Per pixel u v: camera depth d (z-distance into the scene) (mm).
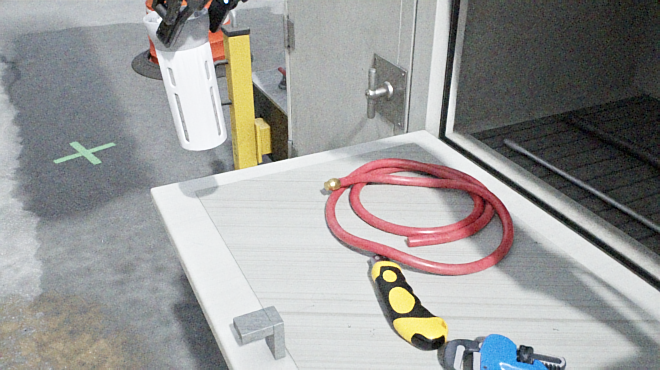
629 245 880
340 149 1105
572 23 1245
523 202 949
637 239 890
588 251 841
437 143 1124
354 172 986
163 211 933
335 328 713
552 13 1211
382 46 1262
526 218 911
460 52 1115
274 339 659
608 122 1233
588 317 727
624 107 1297
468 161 1064
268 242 858
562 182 1031
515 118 1253
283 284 780
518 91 1268
